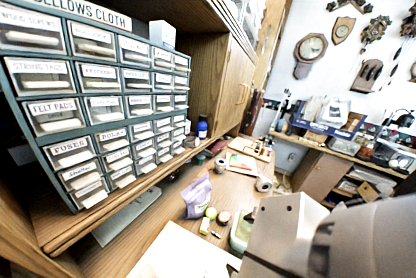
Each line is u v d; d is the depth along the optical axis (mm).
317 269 56
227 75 443
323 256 57
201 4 238
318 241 62
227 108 573
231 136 1055
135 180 262
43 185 206
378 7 834
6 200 116
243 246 278
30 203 172
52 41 136
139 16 321
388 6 801
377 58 957
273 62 1373
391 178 1002
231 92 544
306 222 104
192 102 511
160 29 214
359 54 1015
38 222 153
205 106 487
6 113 205
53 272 142
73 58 122
